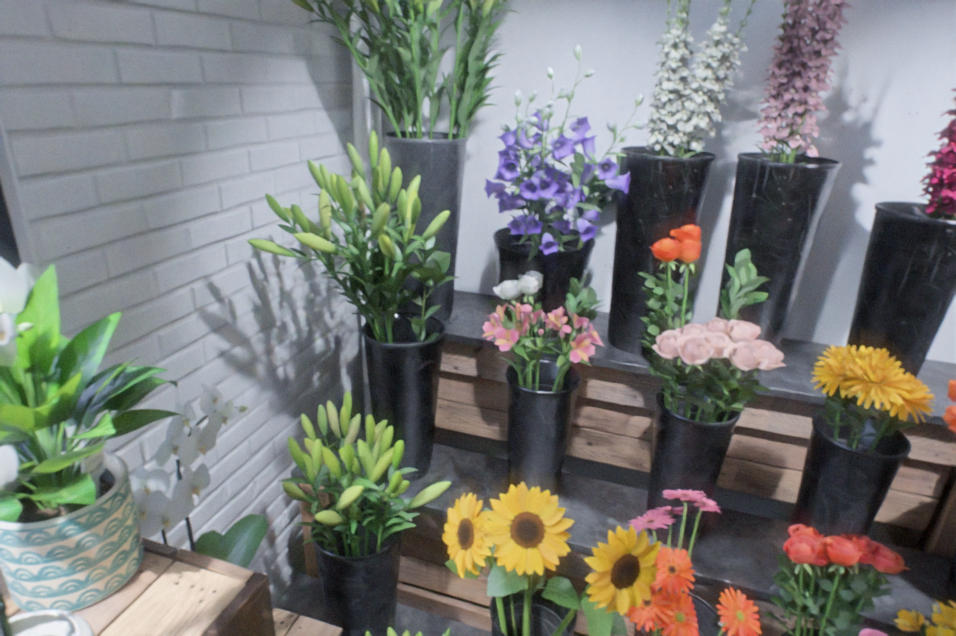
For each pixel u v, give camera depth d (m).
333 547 1.253
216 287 1.297
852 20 1.382
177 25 1.093
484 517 1.030
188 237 1.198
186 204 1.178
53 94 0.895
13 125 0.846
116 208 1.031
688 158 1.311
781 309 1.439
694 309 1.732
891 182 1.472
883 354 1.115
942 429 1.344
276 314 1.526
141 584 0.719
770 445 1.504
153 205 1.102
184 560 0.760
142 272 1.106
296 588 1.690
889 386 1.049
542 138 1.098
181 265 1.191
